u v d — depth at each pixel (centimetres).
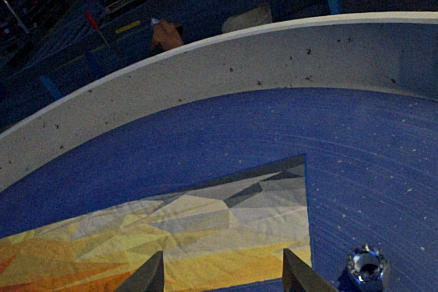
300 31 81.9
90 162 106.3
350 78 79.0
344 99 78.1
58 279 78.2
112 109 112.5
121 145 105.2
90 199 93.5
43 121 114.7
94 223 86.0
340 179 64.6
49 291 76.9
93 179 99.4
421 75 67.9
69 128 115.5
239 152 81.1
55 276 79.3
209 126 92.8
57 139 116.6
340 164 66.8
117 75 108.2
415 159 60.8
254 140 81.6
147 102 109.5
